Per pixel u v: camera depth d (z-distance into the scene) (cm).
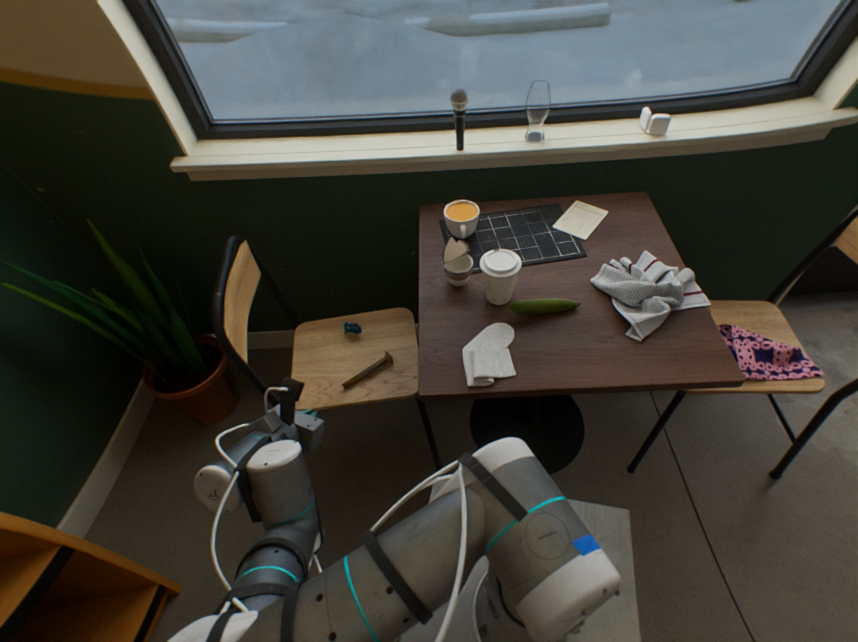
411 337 148.1
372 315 154.7
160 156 140.8
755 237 171.7
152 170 144.0
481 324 112.8
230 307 114.1
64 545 109.1
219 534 157.0
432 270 125.6
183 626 142.2
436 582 54.0
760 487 161.1
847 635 138.9
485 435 174.4
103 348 168.3
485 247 130.3
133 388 181.6
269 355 203.7
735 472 164.4
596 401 183.5
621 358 105.0
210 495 89.2
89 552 115.4
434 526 56.1
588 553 52.5
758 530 152.8
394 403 186.0
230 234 161.8
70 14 118.4
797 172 153.4
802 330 202.5
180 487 167.8
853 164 153.3
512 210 140.6
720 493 160.0
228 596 69.1
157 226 158.7
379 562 54.5
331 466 170.3
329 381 138.5
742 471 164.6
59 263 154.6
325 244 166.2
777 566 146.9
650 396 184.2
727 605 140.6
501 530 54.8
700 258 178.0
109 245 143.7
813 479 163.0
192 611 144.1
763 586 143.7
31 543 106.2
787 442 171.0
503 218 138.3
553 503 55.9
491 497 56.7
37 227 149.6
